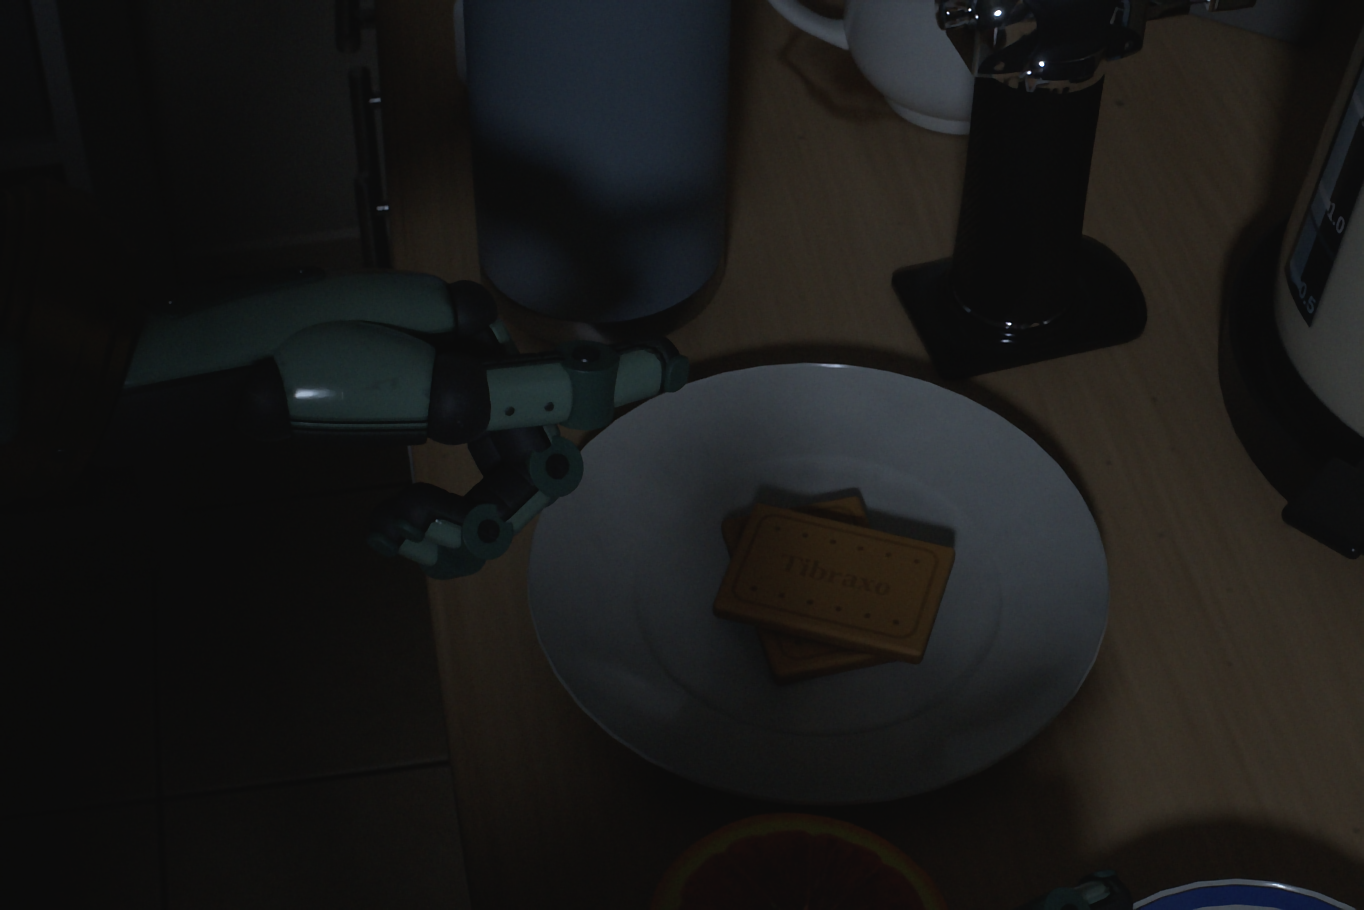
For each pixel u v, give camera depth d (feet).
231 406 1.354
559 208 2.074
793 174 2.494
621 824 1.823
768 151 2.518
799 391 2.178
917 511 2.126
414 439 1.415
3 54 4.360
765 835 1.706
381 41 2.576
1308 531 2.026
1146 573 2.128
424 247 2.314
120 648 5.333
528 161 2.044
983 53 2.064
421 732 5.325
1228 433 2.287
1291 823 1.933
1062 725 1.977
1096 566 2.058
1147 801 1.929
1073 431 2.256
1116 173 2.580
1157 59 2.763
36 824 4.894
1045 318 2.312
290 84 5.865
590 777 1.853
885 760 1.874
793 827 1.719
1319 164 2.167
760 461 2.131
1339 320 2.129
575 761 1.863
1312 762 1.987
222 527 5.694
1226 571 2.145
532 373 1.451
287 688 5.346
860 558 2.018
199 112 5.814
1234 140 2.661
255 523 5.725
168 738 5.161
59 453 1.277
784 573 1.991
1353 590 2.151
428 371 1.408
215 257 6.139
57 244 1.260
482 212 2.145
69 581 5.458
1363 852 1.920
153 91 5.712
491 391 1.432
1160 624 2.083
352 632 5.516
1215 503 2.211
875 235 2.436
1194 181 2.590
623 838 1.813
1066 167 2.184
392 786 5.191
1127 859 1.880
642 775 1.864
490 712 1.885
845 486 2.135
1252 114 2.706
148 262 5.506
